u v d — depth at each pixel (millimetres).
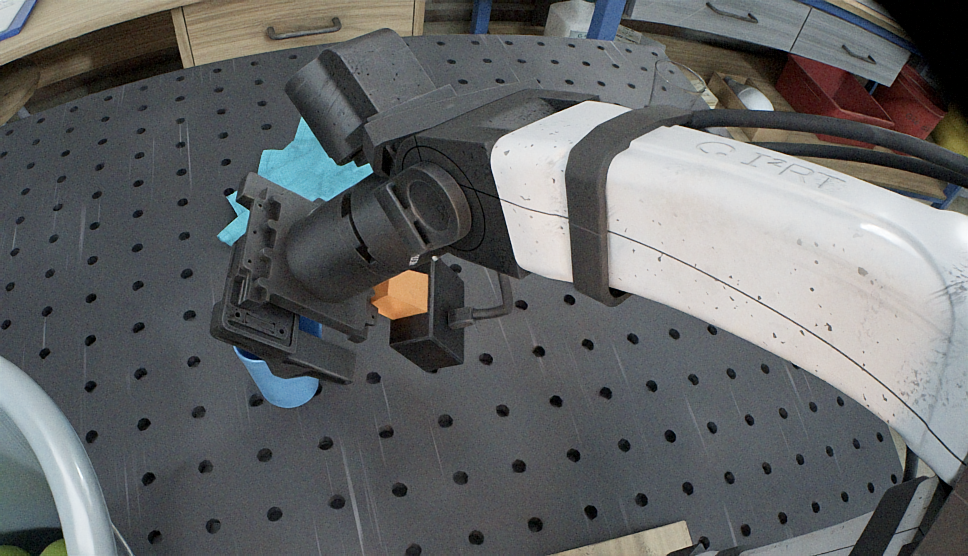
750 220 134
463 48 714
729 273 153
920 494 161
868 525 180
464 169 210
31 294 583
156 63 1532
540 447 534
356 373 553
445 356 418
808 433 544
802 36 856
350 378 403
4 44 691
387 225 297
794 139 1406
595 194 170
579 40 738
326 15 847
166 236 602
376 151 248
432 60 702
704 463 532
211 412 541
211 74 693
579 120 188
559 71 705
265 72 691
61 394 547
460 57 706
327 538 509
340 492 521
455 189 218
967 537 96
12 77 943
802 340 142
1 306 579
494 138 192
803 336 141
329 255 328
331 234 321
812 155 211
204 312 572
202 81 688
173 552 504
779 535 511
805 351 144
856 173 1390
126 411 541
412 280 398
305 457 529
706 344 571
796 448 539
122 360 557
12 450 339
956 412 97
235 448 531
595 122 183
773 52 1683
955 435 99
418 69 253
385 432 550
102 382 550
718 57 1526
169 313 572
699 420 545
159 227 606
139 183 636
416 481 524
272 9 811
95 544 231
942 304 90
